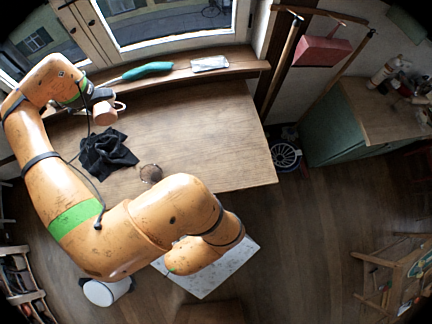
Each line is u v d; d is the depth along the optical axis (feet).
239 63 2.717
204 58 2.705
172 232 0.989
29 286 4.060
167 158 2.913
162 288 5.022
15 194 5.599
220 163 2.894
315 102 3.771
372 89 3.030
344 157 4.719
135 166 2.886
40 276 4.862
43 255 5.098
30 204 5.528
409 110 3.170
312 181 5.730
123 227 0.914
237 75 3.100
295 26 1.654
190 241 2.139
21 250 4.621
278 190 5.679
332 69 3.094
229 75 3.070
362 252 5.182
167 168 2.880
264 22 2.016
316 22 1.895
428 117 3.158
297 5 1.599
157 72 2.690
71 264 5.091
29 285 4.095
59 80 1.047
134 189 2.812
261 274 5.132
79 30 1.623
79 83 1.240
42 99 1.055
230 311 4.180
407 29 1.193
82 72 1.352
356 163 5.851
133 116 3.074
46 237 5.271
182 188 0.992
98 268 0.871
